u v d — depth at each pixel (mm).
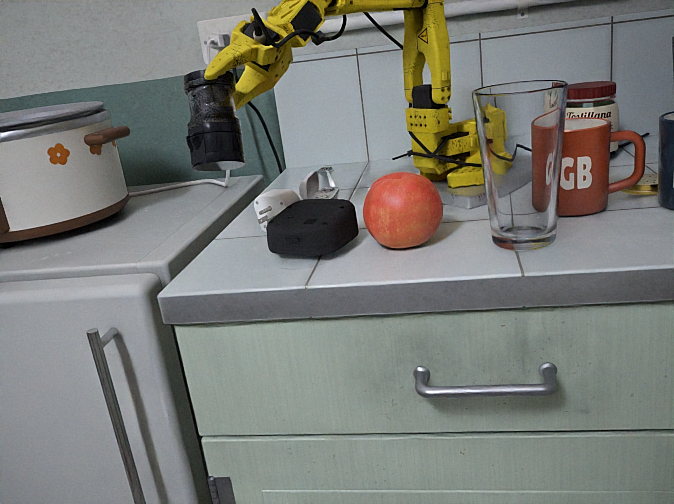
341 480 696
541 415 632
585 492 652
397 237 650
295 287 615
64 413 753
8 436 778
